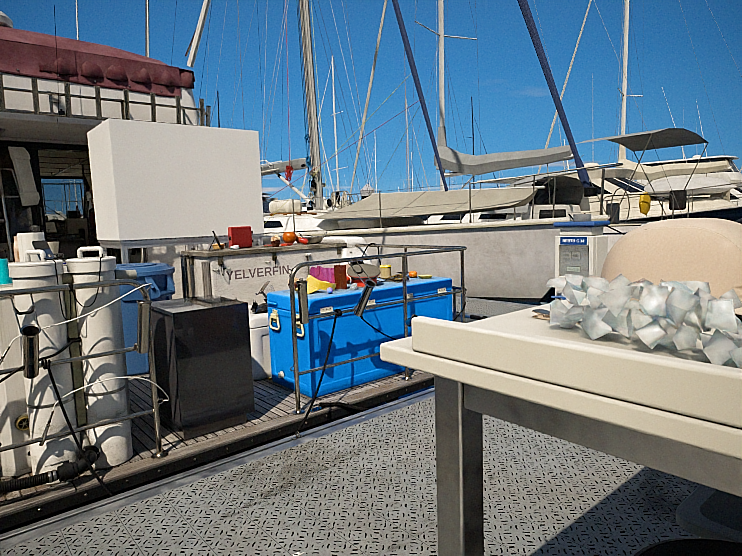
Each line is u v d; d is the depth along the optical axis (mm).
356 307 2933
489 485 1976
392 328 3370
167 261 6025
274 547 1646
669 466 386
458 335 484
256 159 4805
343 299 3091
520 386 437
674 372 344
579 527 1693
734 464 353
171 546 1670
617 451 415
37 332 1869
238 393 2622
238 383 2618
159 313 2580
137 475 2204
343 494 1949
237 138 4675
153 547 1668
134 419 2785
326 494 1953
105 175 4241
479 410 519
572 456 2187
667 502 1819
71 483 2108
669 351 499
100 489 2114
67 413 2126
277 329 3198
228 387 2585
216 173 4574
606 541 1617
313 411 2796
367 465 2171
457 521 552
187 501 1939
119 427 2246
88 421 2216
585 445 436
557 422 453
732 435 322
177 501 1941
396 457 2234
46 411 2073
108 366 2204
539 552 1576
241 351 2617
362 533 1703
